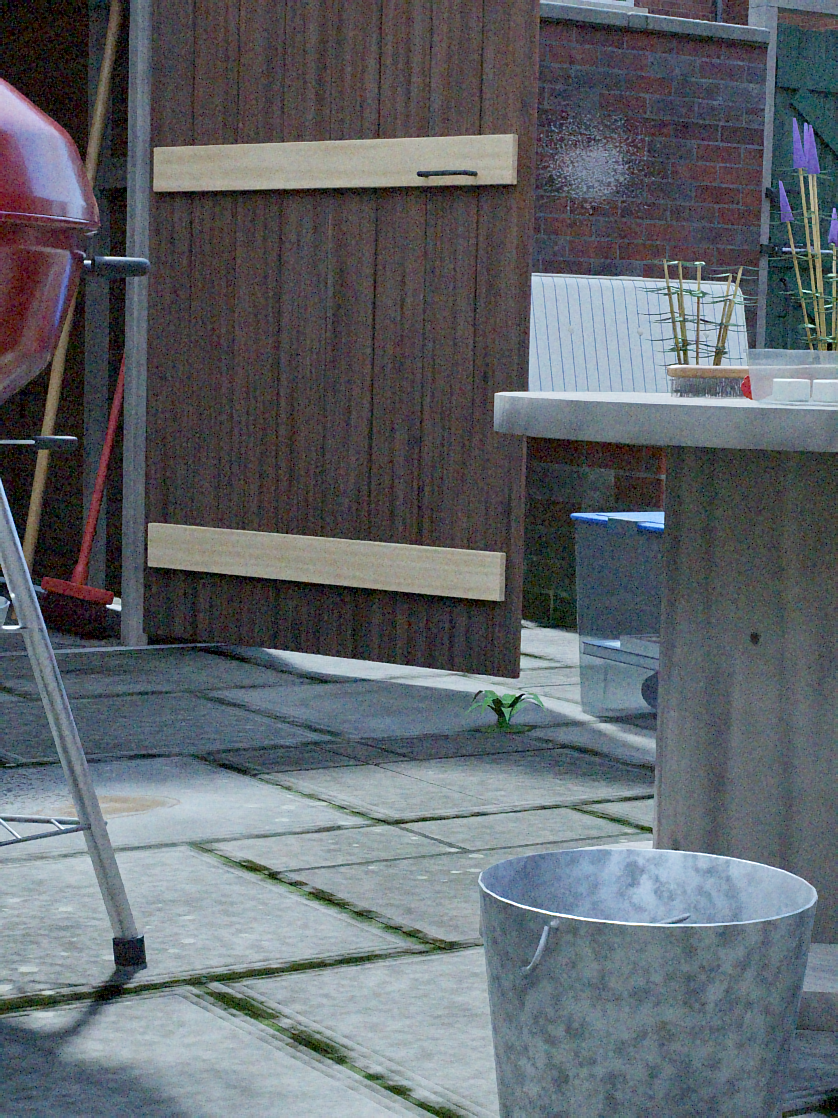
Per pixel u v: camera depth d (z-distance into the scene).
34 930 2.591
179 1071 2.107
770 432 2.245
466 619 4.480
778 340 9.057
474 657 4.470
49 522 5.995
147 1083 2.071
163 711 4.147
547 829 3.214
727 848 2.498
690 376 2.629
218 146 4.735
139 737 3.870
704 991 1.835
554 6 8.269
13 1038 2.193
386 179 4.498
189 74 4.794
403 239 4.508
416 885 2.857
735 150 8.791
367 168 4.523
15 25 6.100
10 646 4.957
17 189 2.139
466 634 4.484
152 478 4.918
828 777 2.452
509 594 4.415
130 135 4.928
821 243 9.099
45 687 2.398
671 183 8.646
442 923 2.671
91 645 5.007
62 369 5.414
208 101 4.769
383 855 3.020
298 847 3.054
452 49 4.416
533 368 8.092
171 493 4.890
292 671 4.700
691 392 2.635
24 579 2.377
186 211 4.820
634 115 8.528
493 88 4.368
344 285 4.597
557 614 5.622
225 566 4.790
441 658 4.515
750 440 2.252
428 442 4.502
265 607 4.761
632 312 8.351
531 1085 1.895
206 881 2.849
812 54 9.016
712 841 2.509
